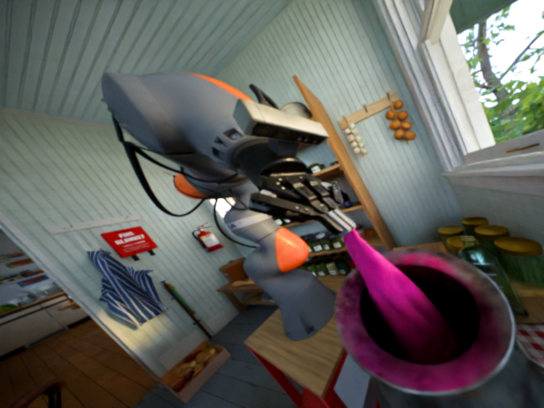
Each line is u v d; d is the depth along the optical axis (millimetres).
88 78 919
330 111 994
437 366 86
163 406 860
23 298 2541
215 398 817
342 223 155
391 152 970
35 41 720
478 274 131
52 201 969
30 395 563
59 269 902
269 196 135
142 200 1304
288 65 976
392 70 832
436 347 143
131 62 908
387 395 114
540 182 324
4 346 2210
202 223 1601
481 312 108
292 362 427
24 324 2364
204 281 1424
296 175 187
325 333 485
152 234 1271
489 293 113
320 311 529
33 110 995
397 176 1008
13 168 910
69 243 959
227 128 155
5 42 696
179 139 171
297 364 417
